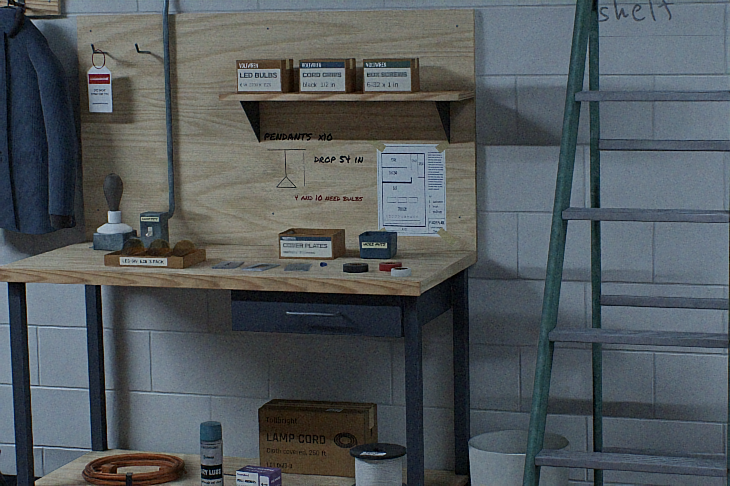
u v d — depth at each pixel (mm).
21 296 5475
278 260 5465
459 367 5586
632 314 5479
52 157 5819
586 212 4562
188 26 5774
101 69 5826
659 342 4444
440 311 5445
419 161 5599
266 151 5750
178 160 5847
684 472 4362
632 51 5373
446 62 5531
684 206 5387
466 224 5580
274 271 5256
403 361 5725
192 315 5928
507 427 5649
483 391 5657
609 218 4546
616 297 5124
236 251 5669
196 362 5947
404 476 5626
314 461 5652
